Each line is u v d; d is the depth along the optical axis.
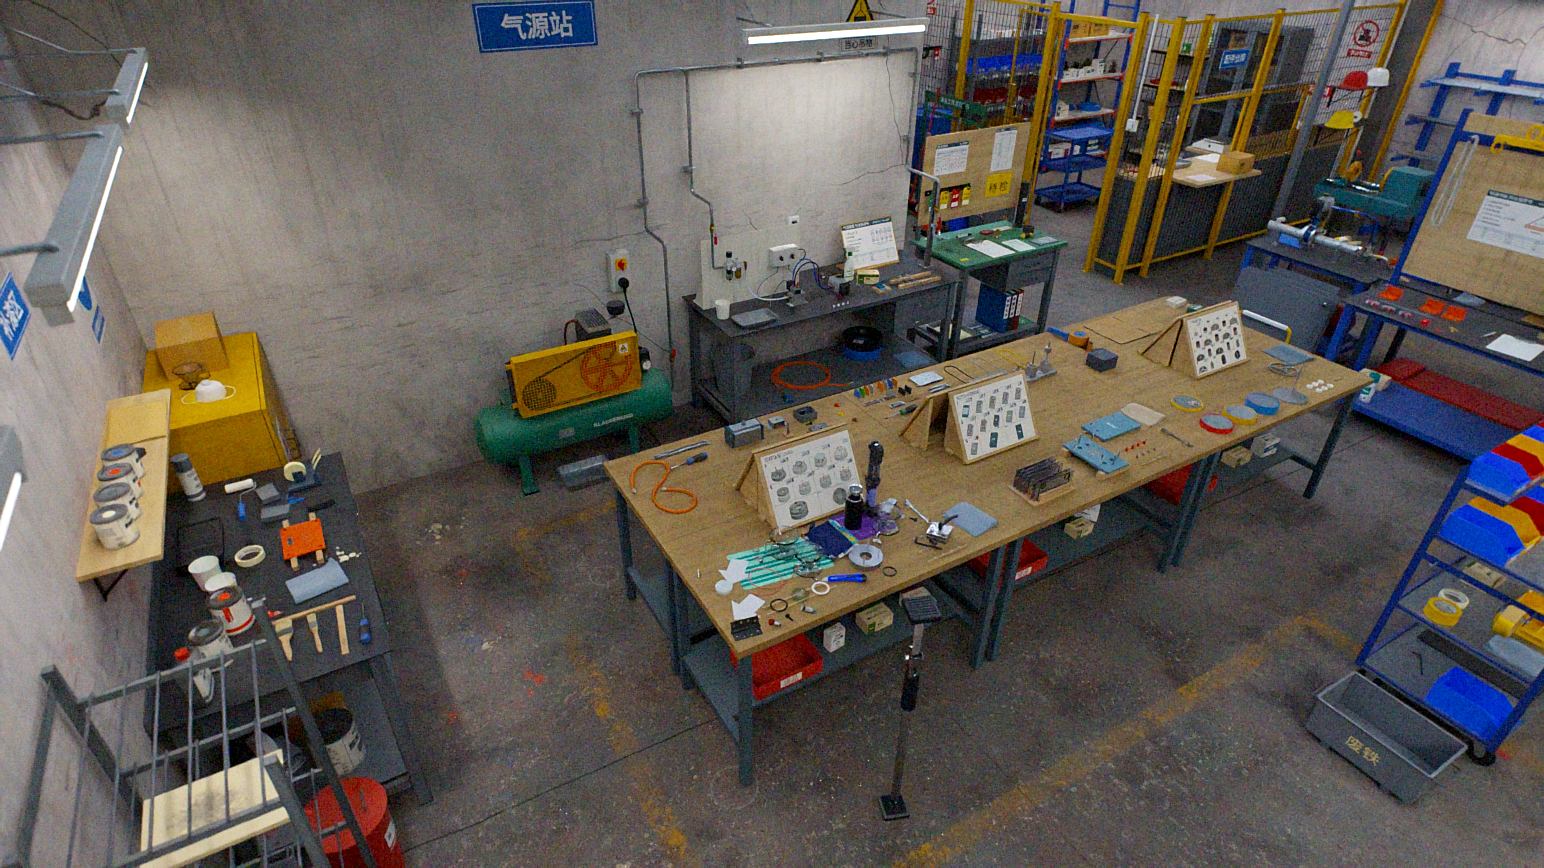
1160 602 4.172
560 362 4.634
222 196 3.859
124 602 2.602
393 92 4.016
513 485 4.955
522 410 4.571
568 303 4.990
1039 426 4.054
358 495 4.854
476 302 4.701
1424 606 3.467
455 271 4.561
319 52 3.794
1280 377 4.480
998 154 6.115
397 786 3.091
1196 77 6.914
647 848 3.057
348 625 2.841
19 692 1.780
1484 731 3.325
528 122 4.396
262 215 3.975
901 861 3.026
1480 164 5.036
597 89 4.498
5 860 1.509
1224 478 4.703
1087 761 3.390
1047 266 6.197
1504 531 3.182
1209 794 3.268
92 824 1.931
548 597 4.159
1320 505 4.863
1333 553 4.501
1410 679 3.587
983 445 3.808
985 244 6.067
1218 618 4.081
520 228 4.634
